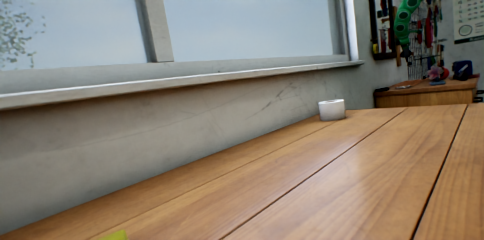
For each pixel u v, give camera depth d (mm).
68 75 496
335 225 264
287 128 848
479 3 3015
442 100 1380
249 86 796
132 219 354
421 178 337
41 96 404
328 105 856
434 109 771
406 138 524
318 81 1110
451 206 263
